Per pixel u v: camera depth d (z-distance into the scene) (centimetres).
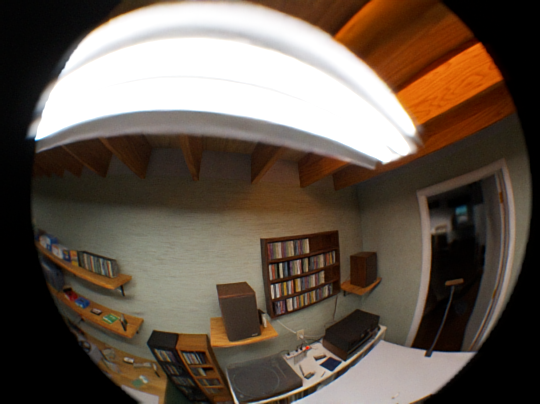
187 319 56.0
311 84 14.2
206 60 9.1
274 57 12.3
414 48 16.8
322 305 99.1
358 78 13.1
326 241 115.1
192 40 7.5
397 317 74.7
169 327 47.2
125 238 51.7
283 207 106.1
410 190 92.7
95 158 34.8
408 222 92.7
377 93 14.6
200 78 13.3
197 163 73.0
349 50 20.8
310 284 91.2
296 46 10.2
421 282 66.8
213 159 91.5
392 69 31.5
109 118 10.0
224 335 47.9
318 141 28.9
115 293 34.2
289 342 77.6
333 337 69.1
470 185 120.6
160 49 5.8
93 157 32.6
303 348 75.3
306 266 93.7
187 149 48.5
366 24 13.0
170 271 62.1
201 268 71.8
